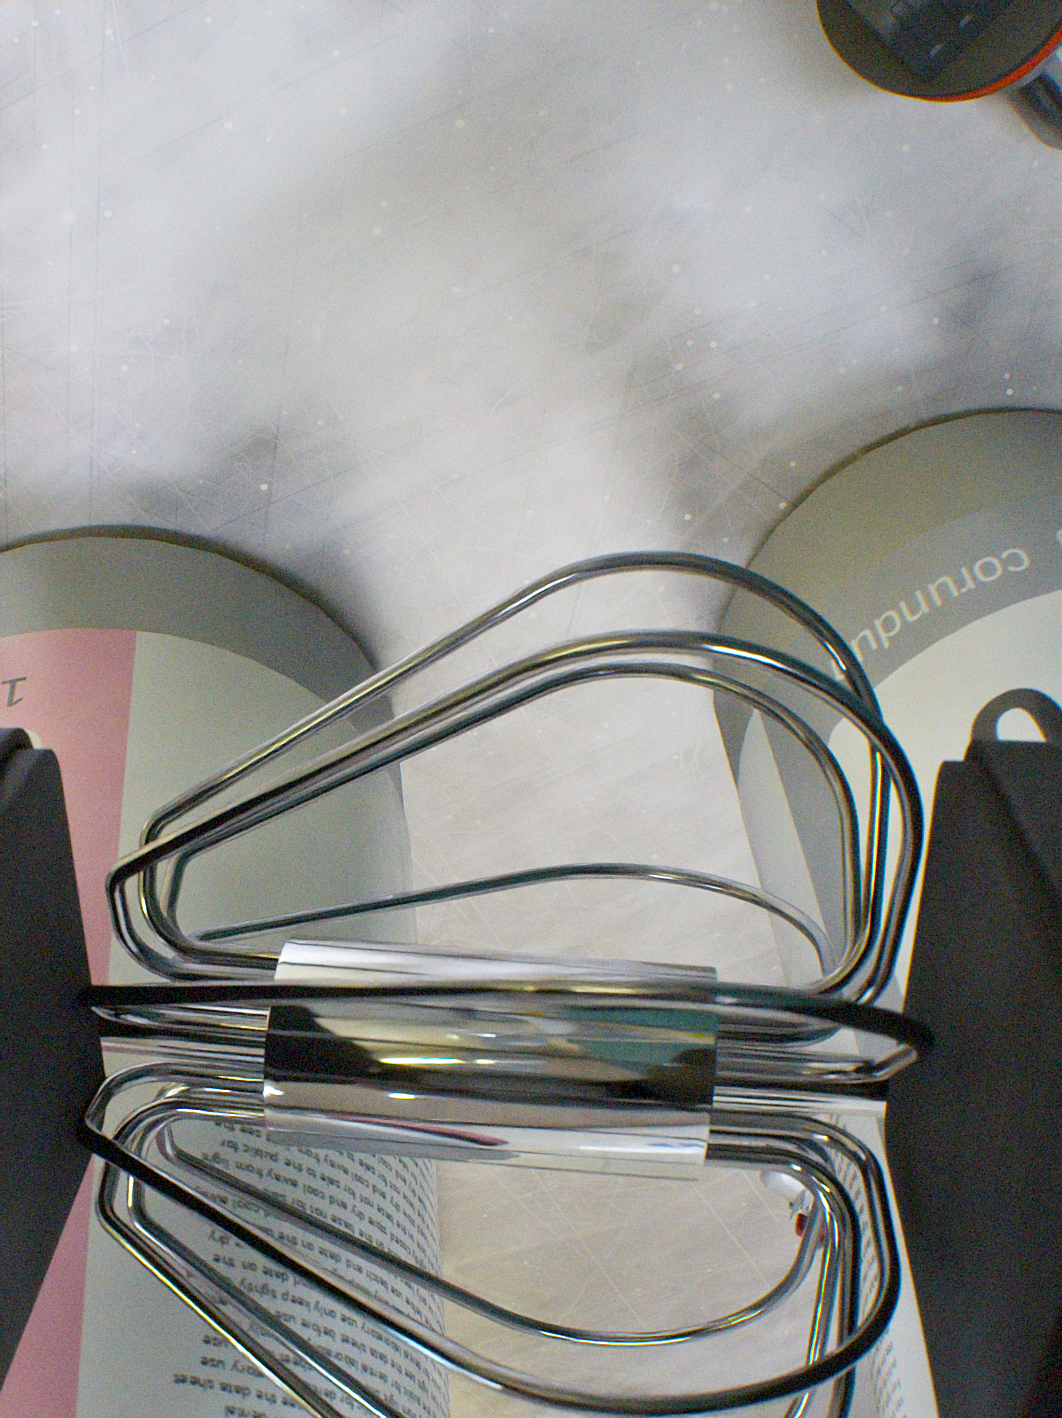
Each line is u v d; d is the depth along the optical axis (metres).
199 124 0.179
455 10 0.166
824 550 0.205
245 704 0.205
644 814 0.267
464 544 0.226
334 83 0.174
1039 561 0.176
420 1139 0.109
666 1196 0.361
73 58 0.173
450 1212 0.366
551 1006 0.106
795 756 0.200
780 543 0.214
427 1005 0.108
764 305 0.193
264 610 0.221
